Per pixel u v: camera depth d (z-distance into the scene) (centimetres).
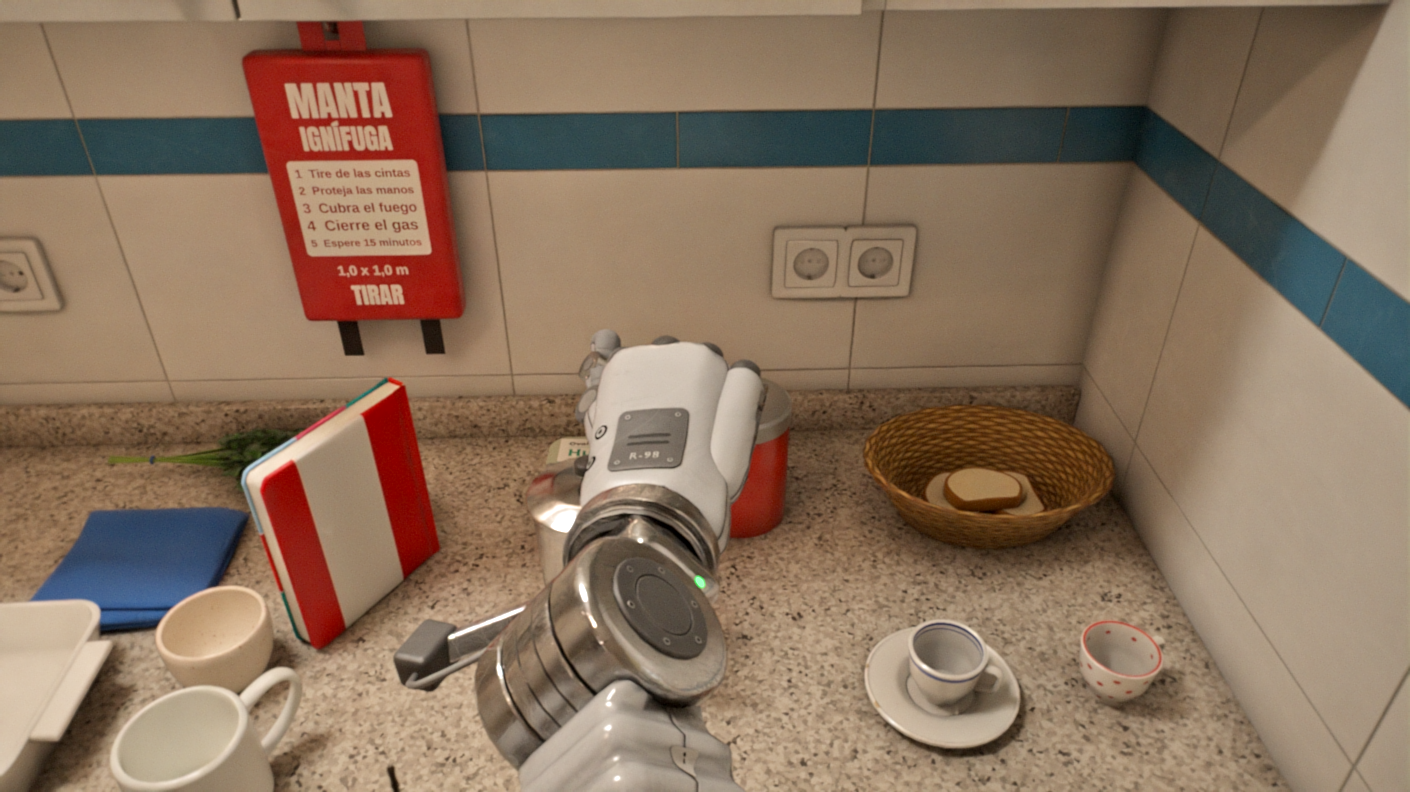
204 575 97.7
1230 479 87.2
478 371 116.7
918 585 98.6
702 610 35.8
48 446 118.7
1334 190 72.9
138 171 102.2
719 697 87.1
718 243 108.5
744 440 46.5
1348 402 71.7
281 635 93.4
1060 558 101.8
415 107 94.6
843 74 98.9
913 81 99.5
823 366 117.7
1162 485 99.6
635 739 29.6
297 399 118.0
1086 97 100.9
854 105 100.6
